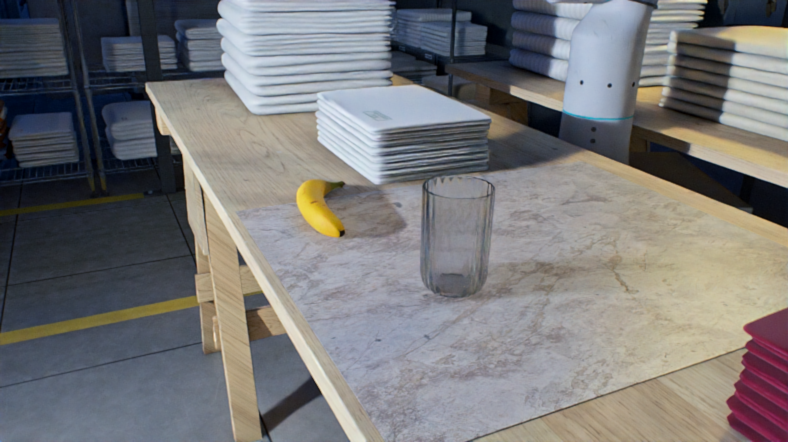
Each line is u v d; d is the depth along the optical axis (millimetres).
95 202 2844
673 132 1170
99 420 1548
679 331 550
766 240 730
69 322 1943
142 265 2298
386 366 495
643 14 1048
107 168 3278
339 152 987
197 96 1367
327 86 1240
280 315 589
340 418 464
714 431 436
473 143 918
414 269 646
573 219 776
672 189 885
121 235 2530
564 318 566
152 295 2104
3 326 1917
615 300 597
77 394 1635
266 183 874
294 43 1186
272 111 1223
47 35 2836
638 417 448
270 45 1183
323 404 1619
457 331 543
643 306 588
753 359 421
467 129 908
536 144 1079
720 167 3503
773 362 406
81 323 1939
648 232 745
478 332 542
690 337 542
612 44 1058
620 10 1052
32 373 1711
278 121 1185
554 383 480
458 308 578
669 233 743
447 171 917
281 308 580
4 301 2053
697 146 1099
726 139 1133
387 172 873
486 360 505
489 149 1046
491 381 481
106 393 1641
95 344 1840
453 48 3553
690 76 1286
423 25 3858
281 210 784
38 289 2125
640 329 552
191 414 1574
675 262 673
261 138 1078
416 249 690
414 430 430
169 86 1457
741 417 435
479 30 3719
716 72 1231
